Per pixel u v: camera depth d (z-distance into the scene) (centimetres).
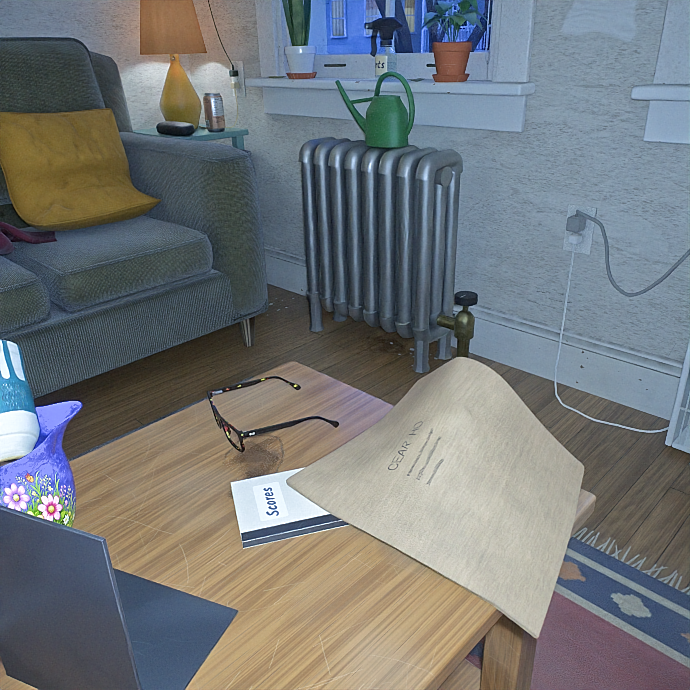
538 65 148.3
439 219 163.6
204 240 170.8
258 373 180.3
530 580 53.5
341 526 59.7
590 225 151.6
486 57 162.1
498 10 150.7
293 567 55.3
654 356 151.3
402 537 55.4
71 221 167.3
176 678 45.7
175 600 52.1
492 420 61.9
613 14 134.0
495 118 158.5
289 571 54.9
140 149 189.9
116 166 182.4
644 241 144.7
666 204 138.9
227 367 184.2
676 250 140.6
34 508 52.1
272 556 56.6
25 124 166.6
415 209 167.3
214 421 77.3
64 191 170.8
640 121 137.1
